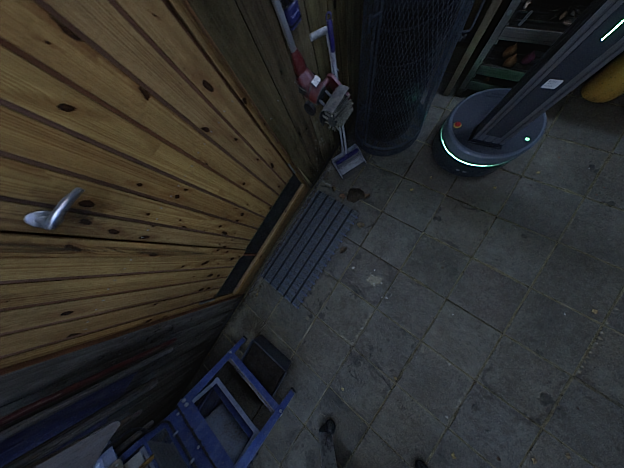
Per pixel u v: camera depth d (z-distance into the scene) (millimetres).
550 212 1023
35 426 541
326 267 1323
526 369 926
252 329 1389
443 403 991
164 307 821
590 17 478
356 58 1035
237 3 462
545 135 1103
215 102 556
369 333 1160
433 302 1095
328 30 638
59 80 325
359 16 872
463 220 1136
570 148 1055
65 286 483
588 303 911
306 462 1117
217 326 1331
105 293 577
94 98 368
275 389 1241
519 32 891
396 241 1223
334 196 1416
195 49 455
